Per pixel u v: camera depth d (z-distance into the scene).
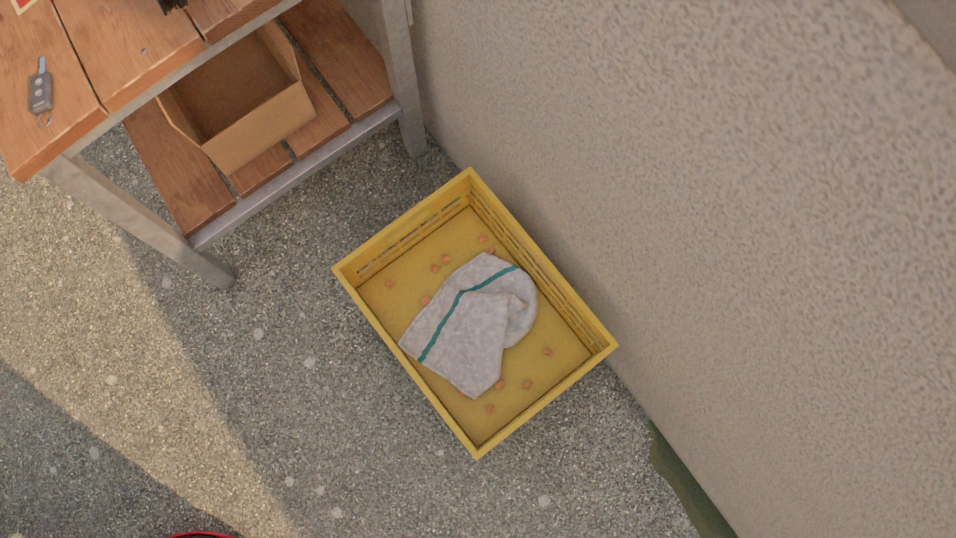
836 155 0.438
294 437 1.369
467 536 1.326
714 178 0.607
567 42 0.692
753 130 0.509
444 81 1.180
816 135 0.445
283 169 1.233
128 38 0.742
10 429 1.357
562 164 0.934
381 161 1.517
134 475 1.342
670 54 0.544
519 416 1.145
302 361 1.408
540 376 1.222
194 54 0.763
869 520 0.716
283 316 1.430
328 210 1.488
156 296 1.438
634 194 0.787
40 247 1.463
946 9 0.278
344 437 1.371
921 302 0.440
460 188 1.184
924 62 0.320
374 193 1.499
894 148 0.382
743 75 0.477
